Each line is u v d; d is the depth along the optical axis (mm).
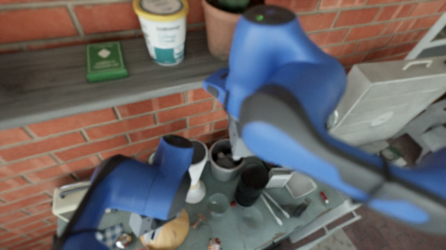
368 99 829
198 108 807
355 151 232
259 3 477
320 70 280
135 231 562
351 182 236
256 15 282
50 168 721
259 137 247
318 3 674
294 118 228
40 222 936
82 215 320
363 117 947
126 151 820
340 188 253
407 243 1789
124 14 470
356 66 795
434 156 255
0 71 403
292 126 230
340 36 837
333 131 965
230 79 367
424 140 2149
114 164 418
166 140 487
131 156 856
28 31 422
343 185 245
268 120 235
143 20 394
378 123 1032
